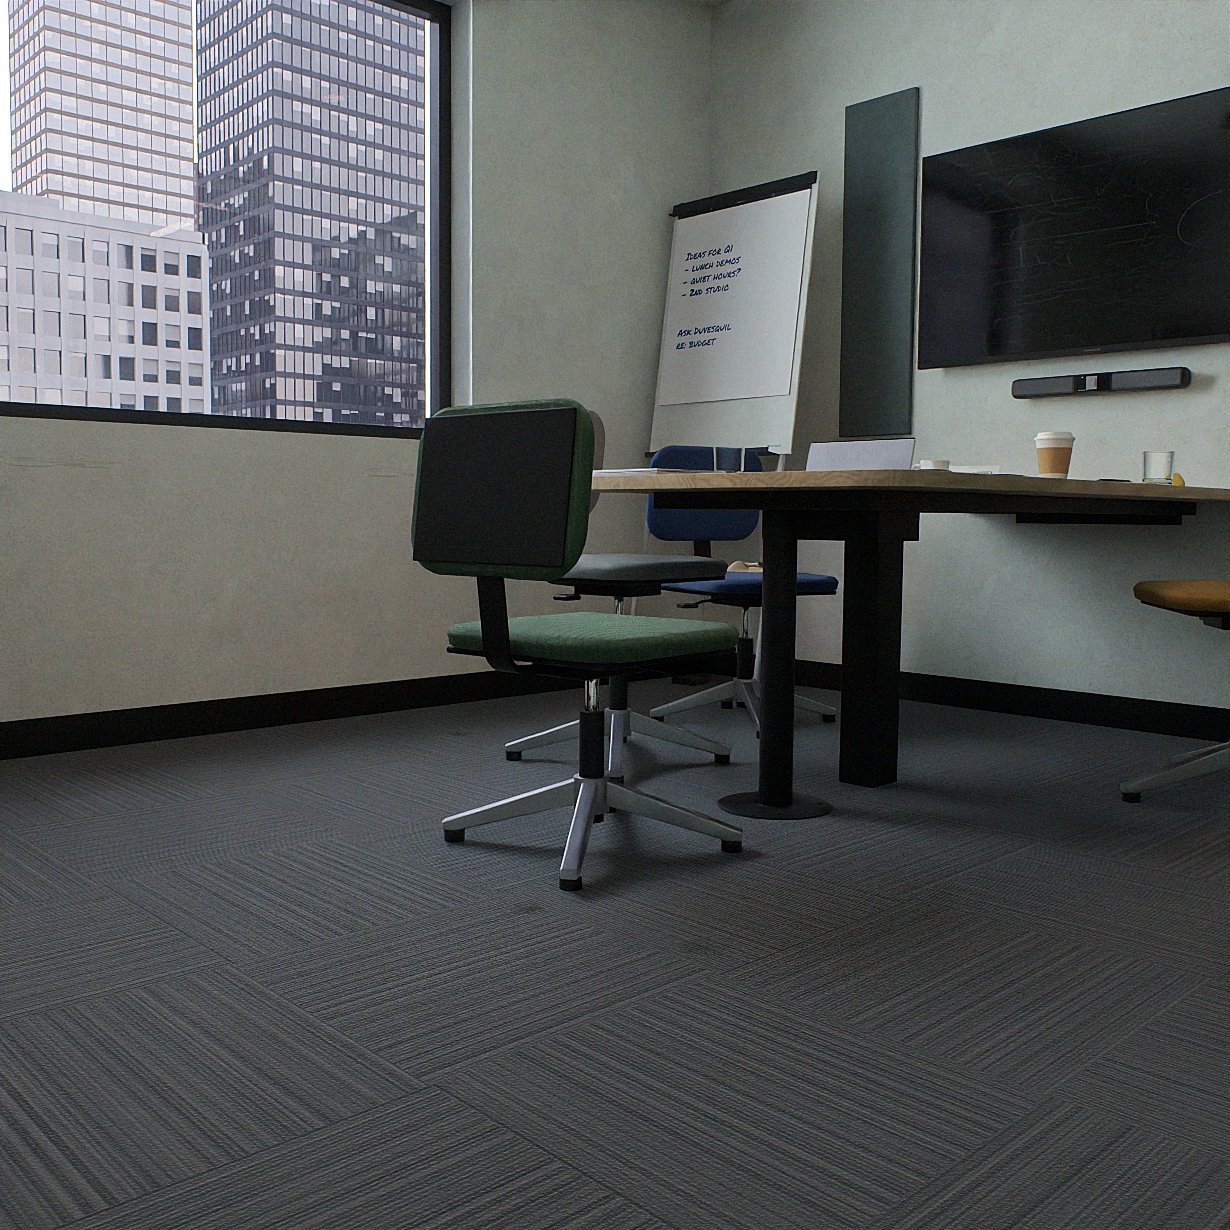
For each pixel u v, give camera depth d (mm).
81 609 3253
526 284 4243
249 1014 1558
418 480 2247
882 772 2921
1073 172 3668
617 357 4570
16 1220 1093
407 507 3959
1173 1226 1098
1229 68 3410
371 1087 1363
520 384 4254
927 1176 1185
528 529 2042
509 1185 1165
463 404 4148
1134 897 2068
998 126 3937
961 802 2759
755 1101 1338
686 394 4516
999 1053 1460
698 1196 1148
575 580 2990
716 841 2415
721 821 2357
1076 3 3723
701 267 4517
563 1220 1107
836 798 2791
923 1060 1441
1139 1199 1143
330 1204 1128
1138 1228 1096
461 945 1819
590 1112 1310
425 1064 1422
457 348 4157
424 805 2694
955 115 4048
